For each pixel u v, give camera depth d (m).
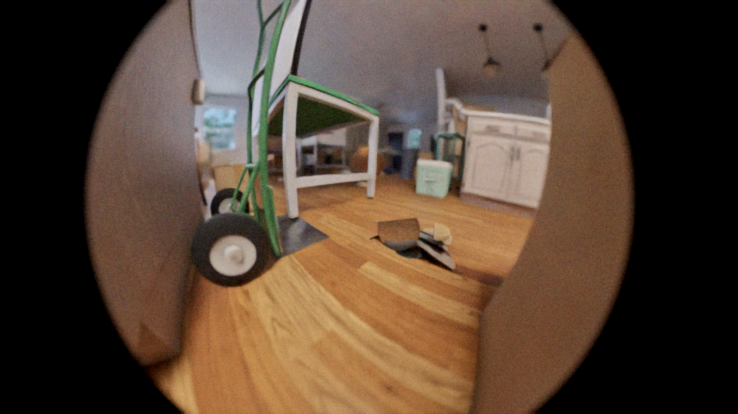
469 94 2.347
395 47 1.498
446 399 0.064
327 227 0.636
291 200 0.641
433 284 0.313
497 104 1.978
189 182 0.372
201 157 2.086
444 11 0.644
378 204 1.031
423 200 1.206
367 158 1.585
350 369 0.130
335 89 3.119
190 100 0.298
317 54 1.700
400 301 0.271
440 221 0.740
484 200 1.063
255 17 0.659
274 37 0.199
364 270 0.378
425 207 1.000
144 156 0.093
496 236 0.528
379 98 3.613
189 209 0.342
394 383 0.106
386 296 0.288
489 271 0.319
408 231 0.456
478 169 0.995
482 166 0.965
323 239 0.525
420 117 4.812
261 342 0.145
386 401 0.079
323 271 0.363
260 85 0.924
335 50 1.635
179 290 0.141
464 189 1.119
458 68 1.622
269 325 0.183
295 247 0.452
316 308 0.245
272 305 0.229
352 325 0.214
